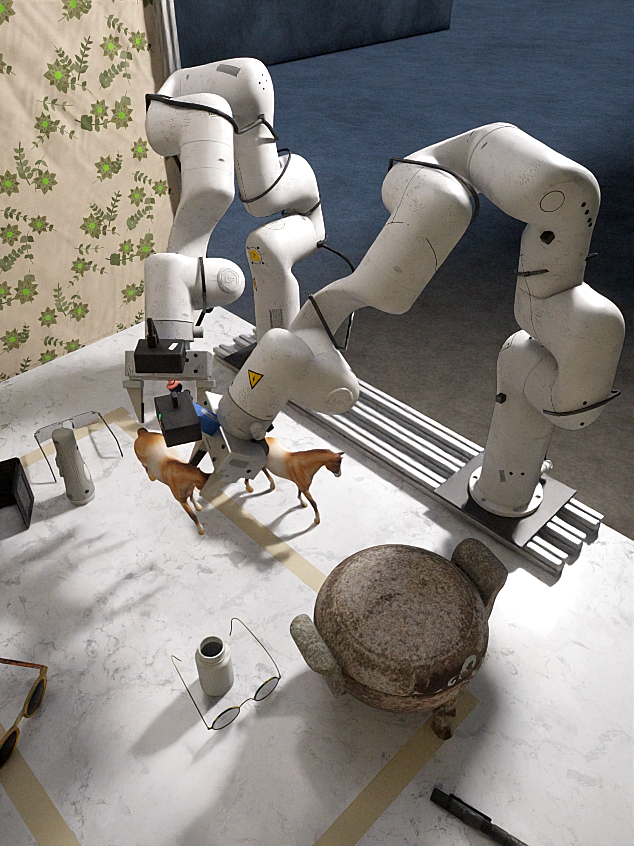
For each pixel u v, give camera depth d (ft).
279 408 2.840
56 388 4.779
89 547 3.633
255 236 4.159
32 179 4.344
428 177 2.511
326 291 2.852
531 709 2.917
